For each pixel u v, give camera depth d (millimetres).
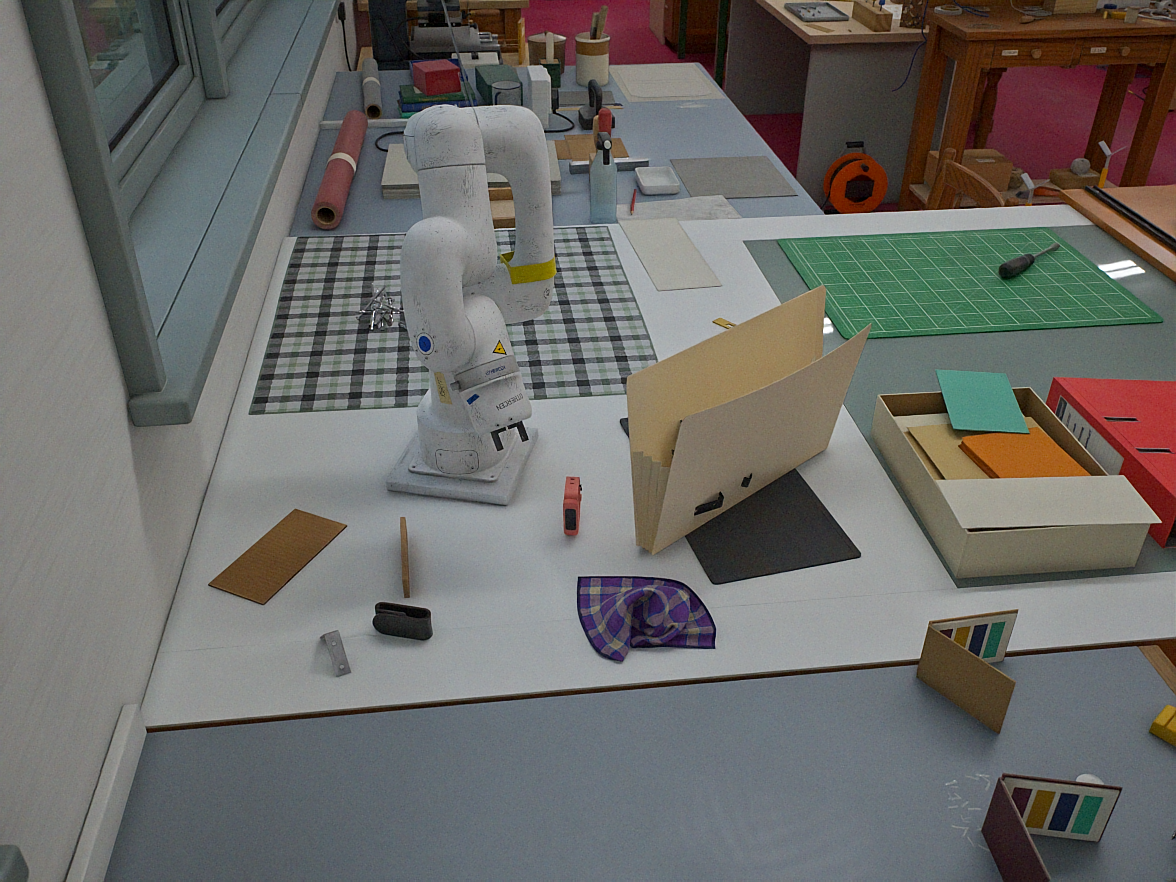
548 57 3248
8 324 880
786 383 1302
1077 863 990
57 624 941
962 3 4133
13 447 874
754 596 1296
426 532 1397
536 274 1362
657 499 1306
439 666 1195
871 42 4311
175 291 1391
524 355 1800
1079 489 1362
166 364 1229
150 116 1785
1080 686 1175
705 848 1000
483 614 1267
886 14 4279
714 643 1226
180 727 1130
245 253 1526
